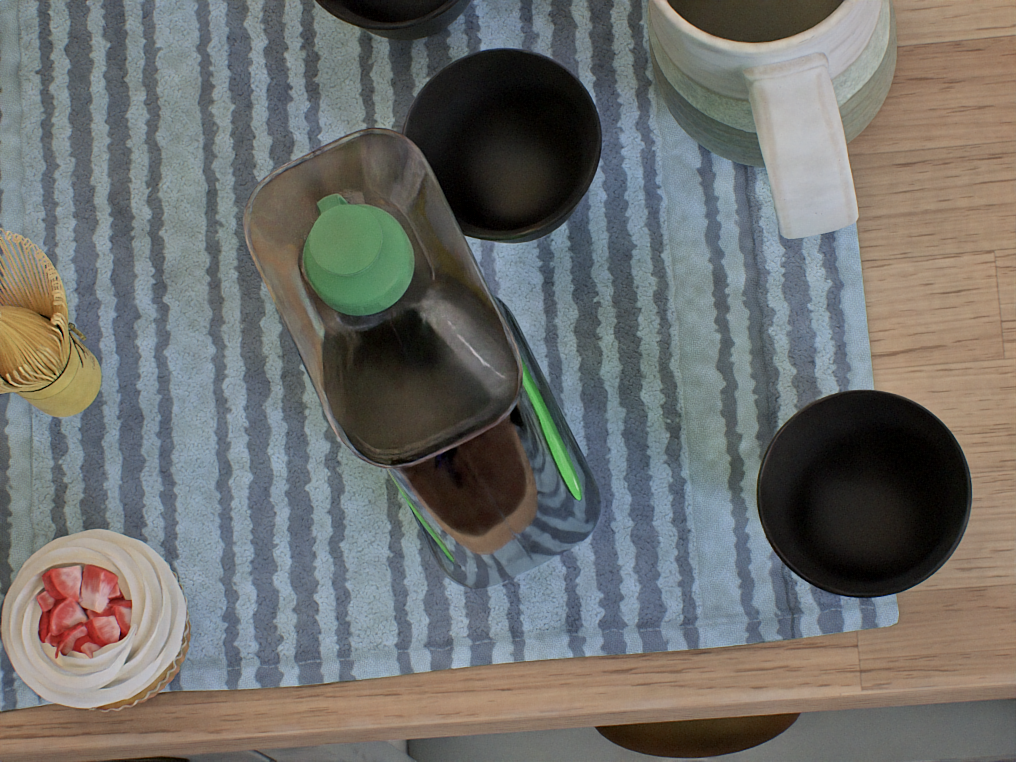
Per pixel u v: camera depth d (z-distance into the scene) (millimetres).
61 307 1068
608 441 1097
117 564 1064
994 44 1117
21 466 1126
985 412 1082
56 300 1070
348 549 1100
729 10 1123
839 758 1541
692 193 1116
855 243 1102
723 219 1112
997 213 1100
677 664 1075
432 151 1095
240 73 1153
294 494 1108
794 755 1544
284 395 1119
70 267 1143
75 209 1149
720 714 1095
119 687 1060
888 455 1062
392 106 1141
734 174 1115
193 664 1097
